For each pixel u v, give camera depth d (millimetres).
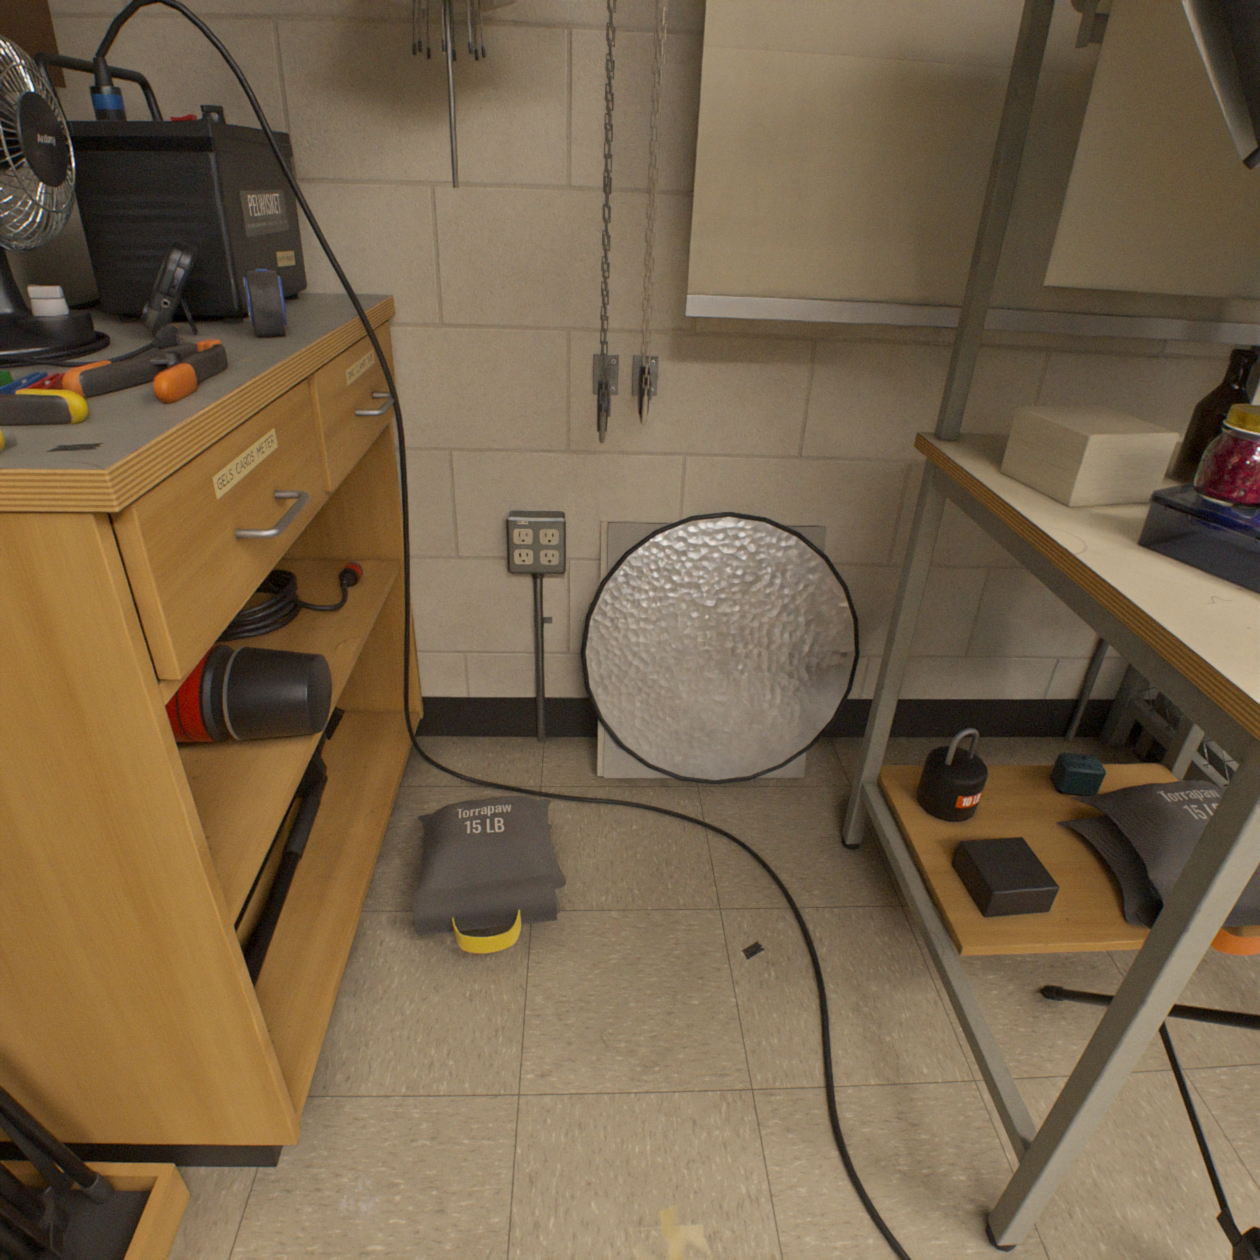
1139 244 859
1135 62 773
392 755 1475
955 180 1060
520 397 1338
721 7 955
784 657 1519
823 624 1508
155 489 559
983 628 1606
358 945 1213
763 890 1342
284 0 1052
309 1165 934
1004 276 1124
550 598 1528
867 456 1416
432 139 1145
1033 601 1580
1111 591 685
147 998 751
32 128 688
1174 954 623
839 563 1519
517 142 1153
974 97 1012
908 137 1033
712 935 1257
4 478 491
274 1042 977
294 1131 880
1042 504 859
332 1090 1016
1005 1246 873
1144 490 868
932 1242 886
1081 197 834
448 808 1308
